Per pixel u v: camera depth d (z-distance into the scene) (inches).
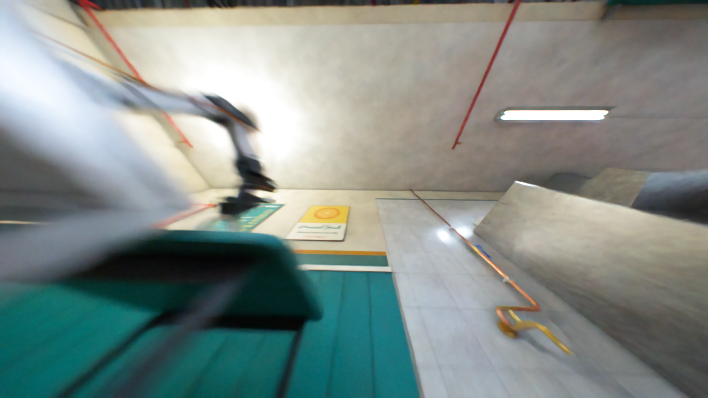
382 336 21.42
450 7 45.00
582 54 50.78
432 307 25.51
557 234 27.86
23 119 3.56
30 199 5.84
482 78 54.06
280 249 7.13
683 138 67.50
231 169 85.23
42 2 42.78
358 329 22.22
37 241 3.82
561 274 27.17
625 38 48.12
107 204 5.20
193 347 20.16
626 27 46.60
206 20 48.11
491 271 32.88
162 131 70.69
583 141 69.59
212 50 52.73
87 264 6.90
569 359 19.36
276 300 12.52
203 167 84.87
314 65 54.60
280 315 16.41
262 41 50.90
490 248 40.25
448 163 78.93
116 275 6.40
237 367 18.37
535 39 48.81
